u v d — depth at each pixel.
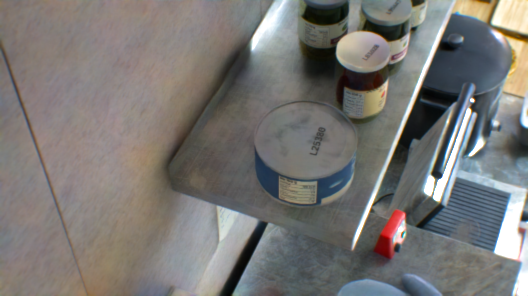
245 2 1.367
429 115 2.333
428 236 1.795
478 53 2.310
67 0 0.853
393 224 1.726
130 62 1.032
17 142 0.842
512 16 2.850
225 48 1.342
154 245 1.299
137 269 1.261
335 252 1.770
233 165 1.286
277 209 1.230
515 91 2.663
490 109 2.338
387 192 2.399
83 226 1.042
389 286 1.697
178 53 1.166
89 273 1.100
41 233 0.945
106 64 0.973
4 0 0.753
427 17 1.512
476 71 2.271
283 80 1.408
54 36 0.849
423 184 1.900
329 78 1.410
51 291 1.011
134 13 1.003
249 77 1.413
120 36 0.986
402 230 1.764
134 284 1.267
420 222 1.965
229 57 1.372
